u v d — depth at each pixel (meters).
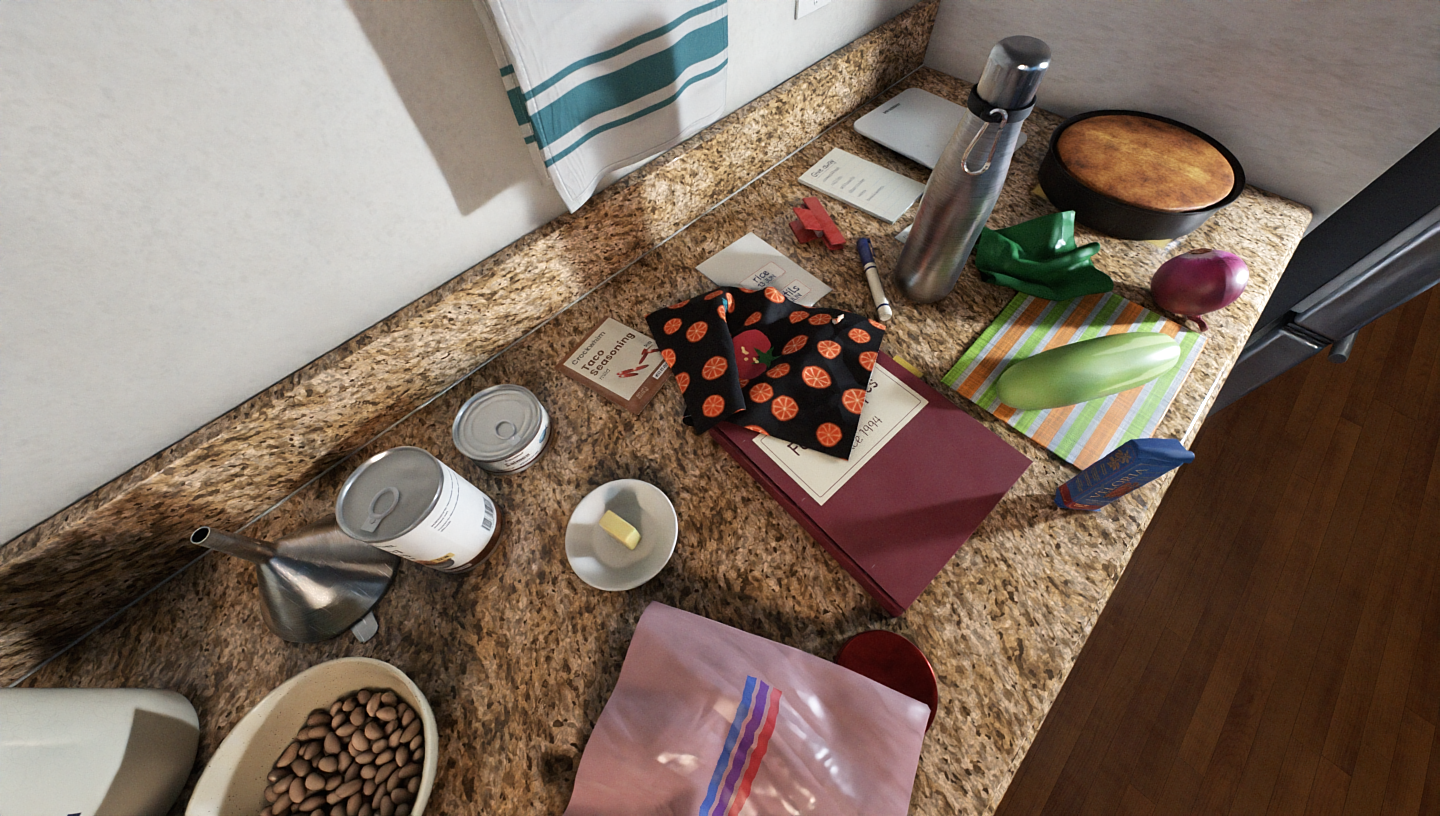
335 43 0.326
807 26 0.639
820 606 0.409
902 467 0.443
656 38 0.410
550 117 0.387
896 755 0.331
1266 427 1.485
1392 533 1.310
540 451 0.483
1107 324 0.554
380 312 0.454
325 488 0.477
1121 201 0.599
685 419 0.499
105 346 0.332
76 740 0.302
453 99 0.395
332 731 0.349
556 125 0.395
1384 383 1.554
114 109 0.277
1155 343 0.470
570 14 0.354
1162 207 0.587
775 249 0.634
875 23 0.741
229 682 0.391
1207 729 1.097
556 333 0.573
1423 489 1.371
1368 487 1.378
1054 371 0.459
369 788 0.328
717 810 0.315
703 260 0.630
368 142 0.371
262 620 0.415
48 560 0.362
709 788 0.319
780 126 0.687
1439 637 1.179
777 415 0.468
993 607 0.405
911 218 0.662
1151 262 0.606
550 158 0.410
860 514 0.421
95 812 0.305
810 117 0.726
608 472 0.478
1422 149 0.586
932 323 0.565
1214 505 1.364
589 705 0.376
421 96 0.378
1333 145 0.606
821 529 0.440
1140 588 1.256
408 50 0.356
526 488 0.472
